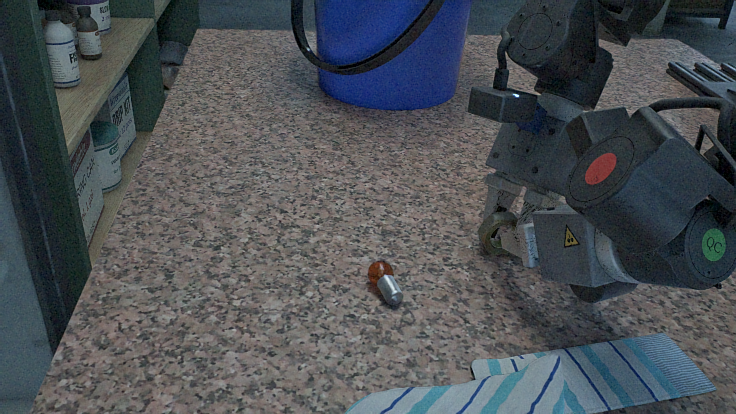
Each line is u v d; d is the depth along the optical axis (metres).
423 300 0.568
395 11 0.849
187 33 3.123
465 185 0.750
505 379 0.480
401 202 0.710
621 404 0.474
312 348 0.511
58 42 1.513
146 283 0.569
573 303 0.575
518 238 0.550
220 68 1.042
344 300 0.563
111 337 0.510
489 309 0.562
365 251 0.627
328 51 0.926
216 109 0.901
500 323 0.547
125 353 0.496
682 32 4.202
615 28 0.580
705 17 4.269
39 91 1.216
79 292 1.460
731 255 0.419
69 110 1.465
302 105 0.929
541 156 0.585
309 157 0.791
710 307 0.580
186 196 0.698
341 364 0.497
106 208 1.870
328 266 0.604
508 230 0.672
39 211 0.943
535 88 0.614
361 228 0.661
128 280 0.571
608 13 0.562
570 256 0.487
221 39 1.171
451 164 0.794
